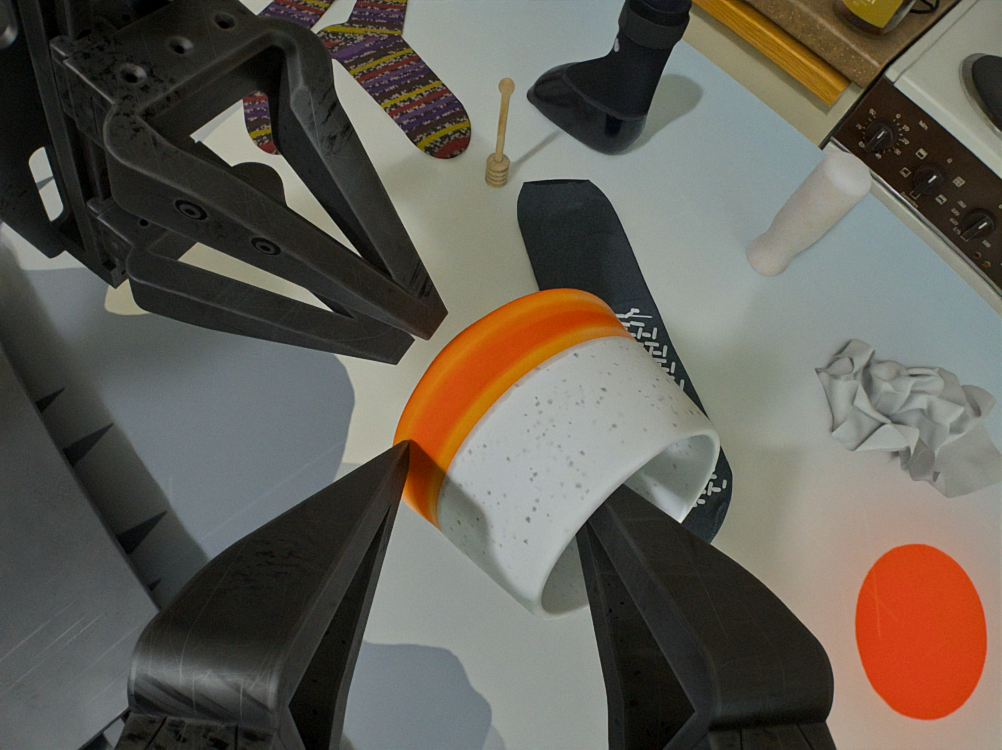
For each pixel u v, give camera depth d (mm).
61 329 374
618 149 479
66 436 347
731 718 66
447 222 446
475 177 466
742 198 496
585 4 577
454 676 326
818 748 66
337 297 120
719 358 430
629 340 143
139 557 327
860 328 460
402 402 386
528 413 121
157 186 88
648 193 483
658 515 107
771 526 385
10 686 252
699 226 477
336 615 101
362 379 389
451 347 132
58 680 258
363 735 308
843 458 412
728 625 75
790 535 384
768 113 547
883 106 588
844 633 362
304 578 76
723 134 525
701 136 520
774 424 415
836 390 402
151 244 131
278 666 61
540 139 491
